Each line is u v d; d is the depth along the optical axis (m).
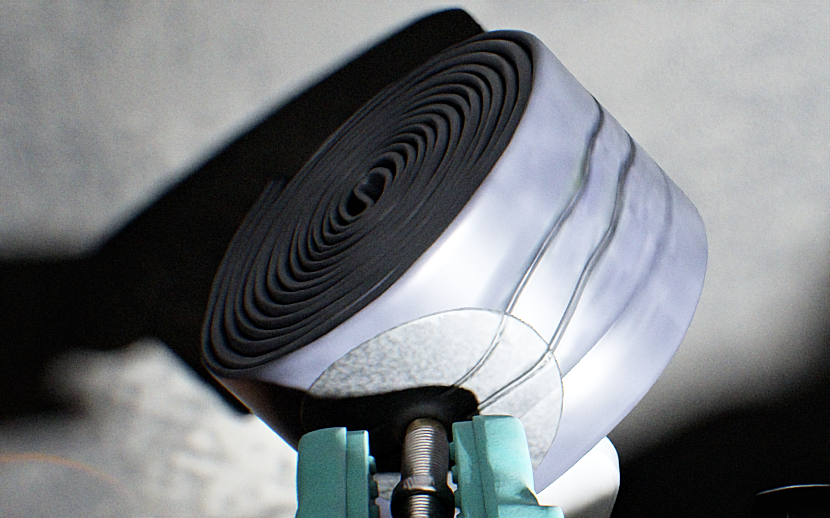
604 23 0.371
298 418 0.320
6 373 0.404
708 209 0.396
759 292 0.408
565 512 0.422
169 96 0.371
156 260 0.392
